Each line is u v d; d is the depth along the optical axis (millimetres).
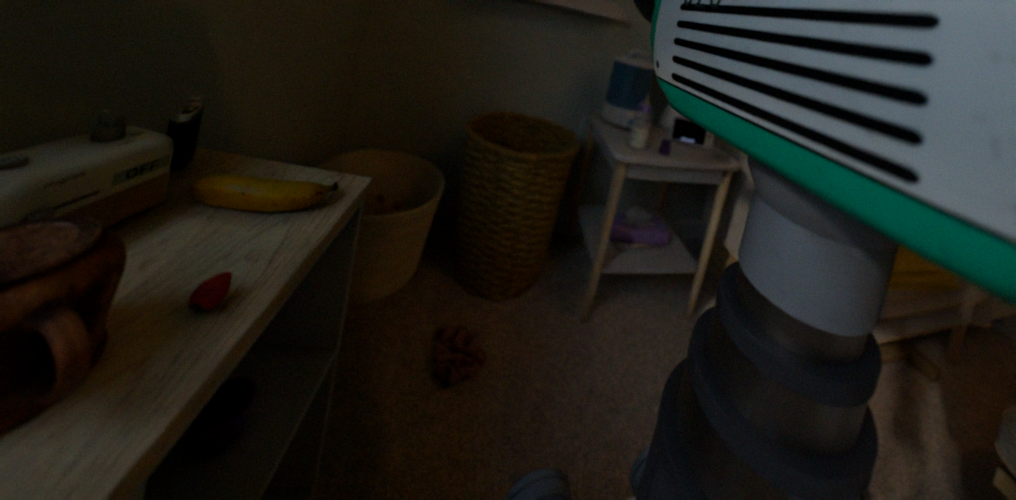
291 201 365
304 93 884
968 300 819
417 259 974
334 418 573
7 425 144
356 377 656
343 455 524
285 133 822
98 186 259
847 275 191
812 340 194
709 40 263
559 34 1409
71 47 342
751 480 177
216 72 569
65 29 333
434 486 516
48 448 144
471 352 744
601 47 1453
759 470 175
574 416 688
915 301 755
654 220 1224
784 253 212
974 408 827
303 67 857
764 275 220
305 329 446
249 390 348
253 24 643
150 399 177
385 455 541
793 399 184
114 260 189
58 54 331
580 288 1100
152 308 226
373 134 1223
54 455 143
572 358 833
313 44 887
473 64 1323
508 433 627
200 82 537
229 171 405
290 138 849
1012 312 1056
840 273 192
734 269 277
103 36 374
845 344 191
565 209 1409
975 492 624
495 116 1249
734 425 190
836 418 178
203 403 202
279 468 429
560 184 1051
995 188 97
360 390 634
